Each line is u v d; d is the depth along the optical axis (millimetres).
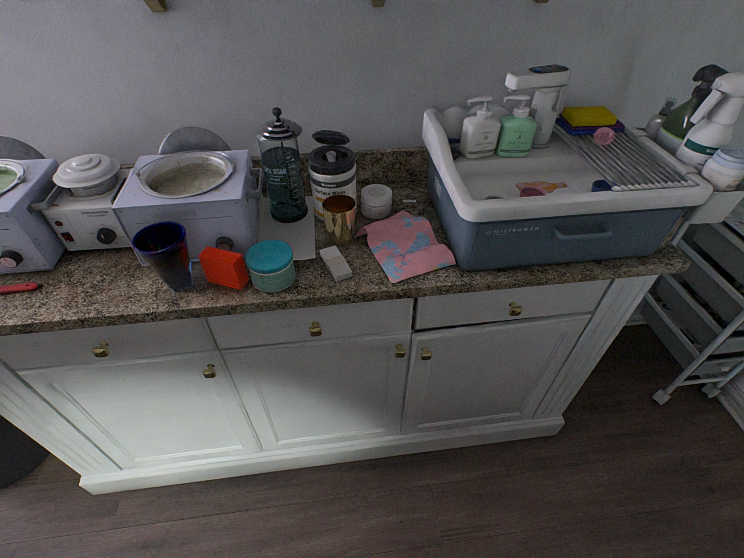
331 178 957
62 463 1508
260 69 1011
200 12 914
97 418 1143
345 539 1338
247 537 1341
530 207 784
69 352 925
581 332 1151
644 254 953
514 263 917
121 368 989
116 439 1237
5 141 988
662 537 1346
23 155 1007
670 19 1054
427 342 1057
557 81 907
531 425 1510
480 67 1076
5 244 859
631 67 1129
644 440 1580
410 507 1408
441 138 915
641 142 981
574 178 980
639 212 850
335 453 1449
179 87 1016
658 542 1336
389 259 944
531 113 974
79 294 870
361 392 1230
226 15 924
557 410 1488
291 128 904
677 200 820
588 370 1297
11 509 1398
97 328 883
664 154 927
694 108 914
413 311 1086
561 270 930
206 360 1010
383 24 977
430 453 1540
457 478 1476
